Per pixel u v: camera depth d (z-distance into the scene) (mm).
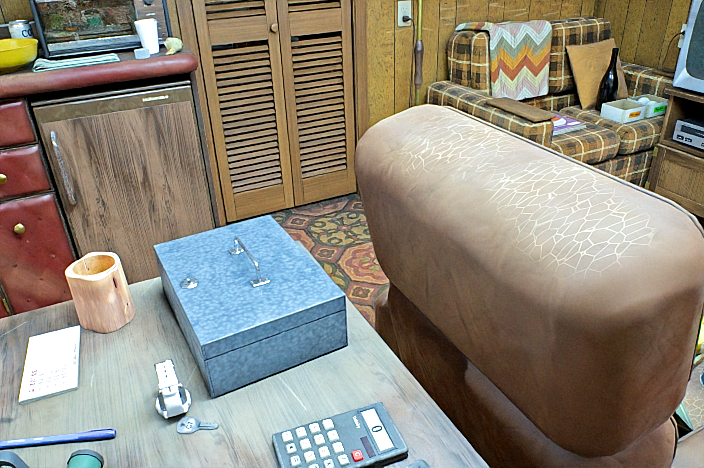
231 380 704
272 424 665
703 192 2325
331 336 760
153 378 739
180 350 788
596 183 594
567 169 629
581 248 519
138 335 820
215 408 690
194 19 2225
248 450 632
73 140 1723
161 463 619
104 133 1756
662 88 2701
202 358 677
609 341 514
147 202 1915
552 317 532
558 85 2793
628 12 2960
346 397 699
